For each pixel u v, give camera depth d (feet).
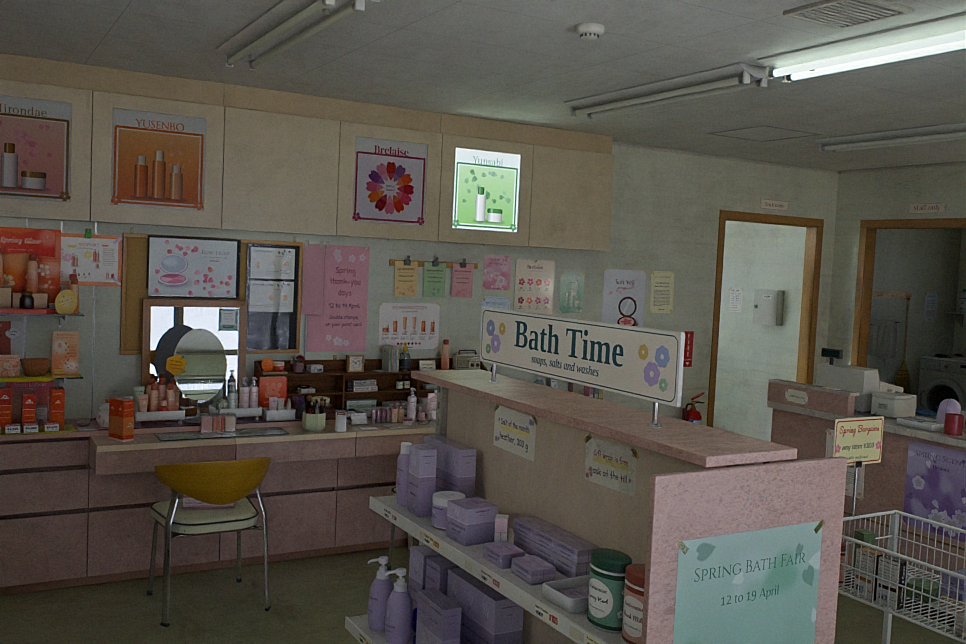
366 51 12.678
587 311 20.429
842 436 10.668
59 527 14.268
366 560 16.392
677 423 6.408
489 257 19.072
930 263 30.502
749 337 26.778
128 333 15.637
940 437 14.372
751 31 10.703
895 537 11.250
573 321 7.064
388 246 17.932
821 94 14.190
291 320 17.012
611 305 20.742
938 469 14.531
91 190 14.598
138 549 14.882
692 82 13.272
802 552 5.699
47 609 13.546
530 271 19.578
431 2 10.115
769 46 11.365
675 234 21.526
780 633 5.655
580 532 6.946
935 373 29.919
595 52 12.110
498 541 7.102
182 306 15.910
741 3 9.614
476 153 18.007
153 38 12.488
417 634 7.705
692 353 22.058
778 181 23.065
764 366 26.272
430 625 7.489
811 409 16.544
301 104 16.283
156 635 12.816
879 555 9.798
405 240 18.103
